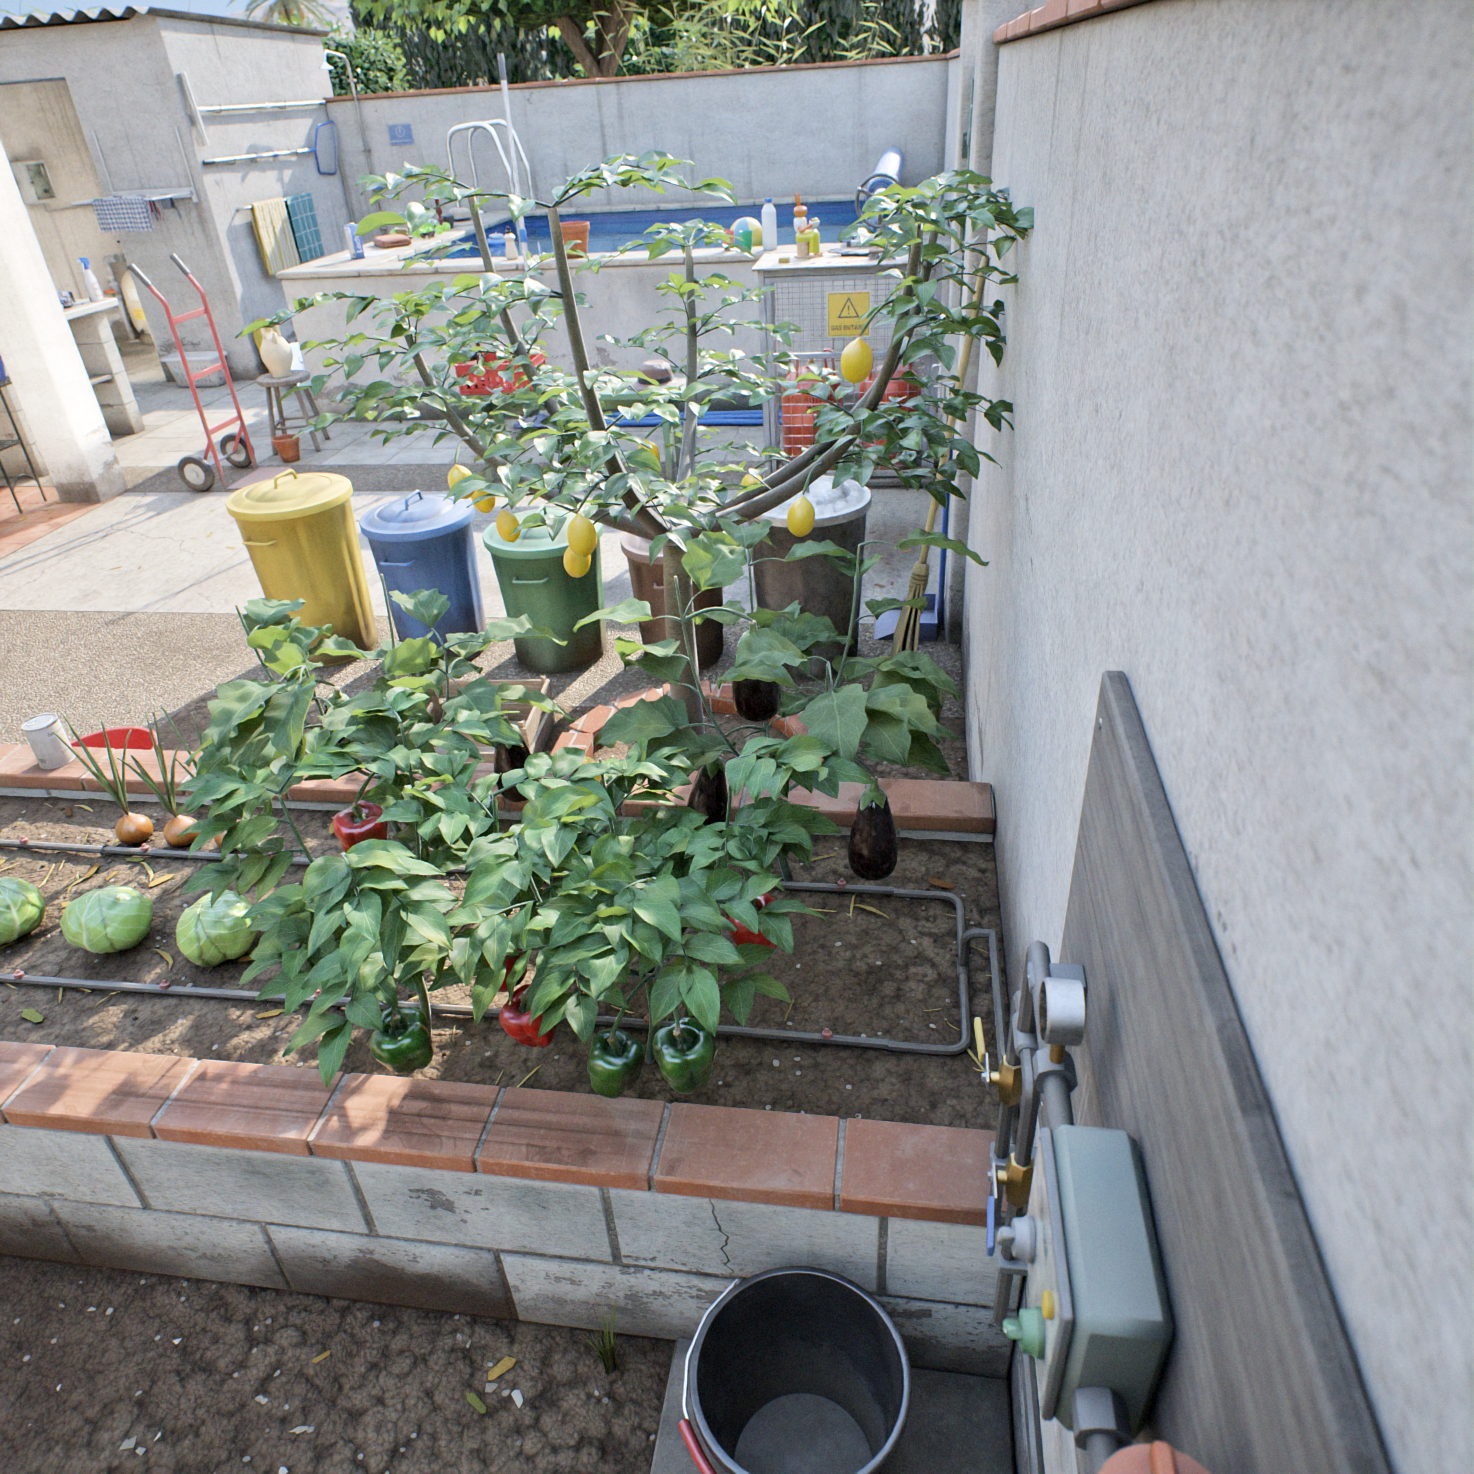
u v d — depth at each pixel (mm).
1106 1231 679
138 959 2005
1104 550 1078
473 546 3690
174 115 7103
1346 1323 458
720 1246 1543
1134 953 783
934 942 1924
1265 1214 500
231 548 4935
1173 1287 649
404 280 6272
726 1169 1471
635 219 8670
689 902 1307
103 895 1970
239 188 7691
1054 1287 668
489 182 8878
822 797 2213
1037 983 968
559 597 3528
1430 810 403
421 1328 1749
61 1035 1848
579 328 1825
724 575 1714
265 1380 1692
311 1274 1768
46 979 1944
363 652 2187
